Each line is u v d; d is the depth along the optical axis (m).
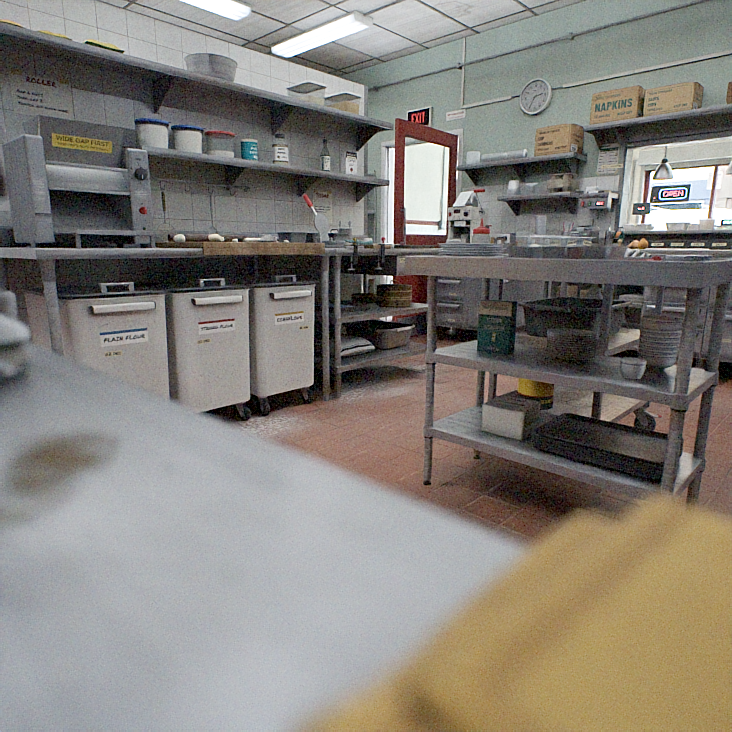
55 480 0.210
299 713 0.106
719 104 3.974
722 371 4.012
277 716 0.105
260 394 2.865
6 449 0.242
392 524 0.178
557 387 2.755
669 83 4.171
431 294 1.913
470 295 4.903
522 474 2.177
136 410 0.300
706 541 0.143
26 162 2.103
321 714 0.089
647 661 0.103
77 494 0.198
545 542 0.150
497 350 1.939
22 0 2.414
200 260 3.243
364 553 0.161
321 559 0.158
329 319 3.165
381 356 3.512
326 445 2.484
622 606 0.117
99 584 0.146
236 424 2.770
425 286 5.469
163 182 3.006
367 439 2.565
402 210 4.969
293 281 2.899
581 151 4.653
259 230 3.518
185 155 2.800
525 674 0.098
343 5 4.603
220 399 2.659
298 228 3.751
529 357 1.877
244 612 0.135
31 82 2.480
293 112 3.539
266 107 3.417
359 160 4.079
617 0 4.330
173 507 0.189
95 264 2.809
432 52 5.576
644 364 1.551
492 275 1.616
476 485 2.073
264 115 3.415
